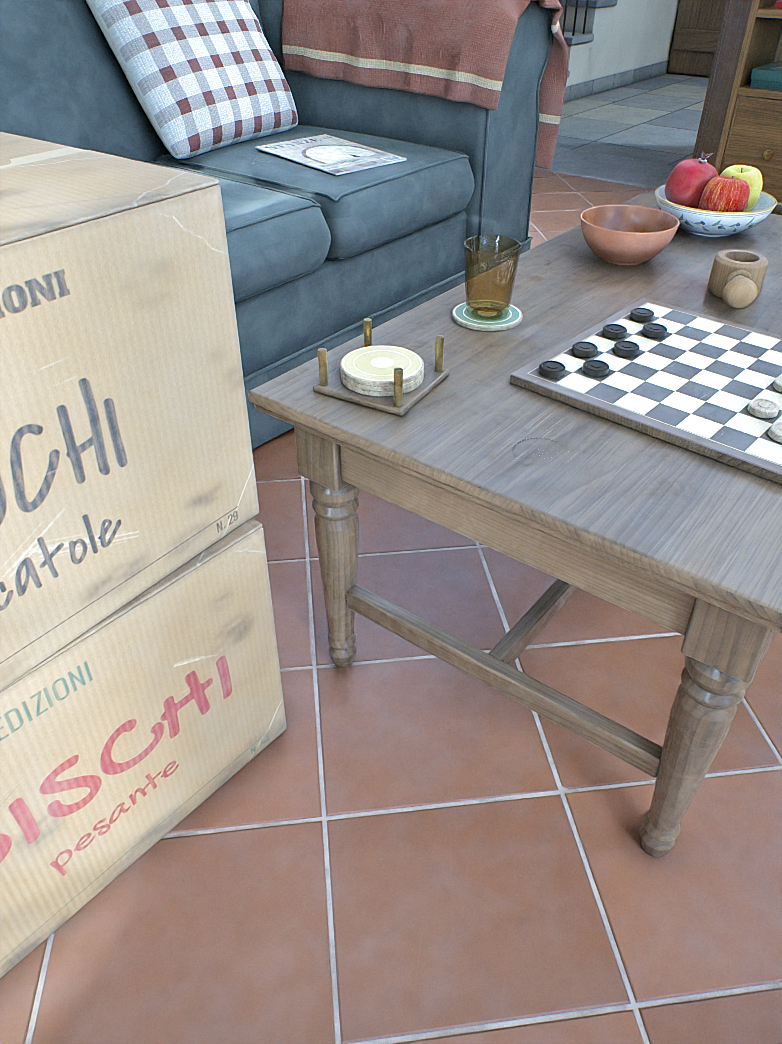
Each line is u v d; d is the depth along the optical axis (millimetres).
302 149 1807
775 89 2620
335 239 1606
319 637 1213
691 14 5699
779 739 1065
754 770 1028
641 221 1286
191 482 769
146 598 769
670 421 822
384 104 1984
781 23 2755
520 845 940
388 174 1697
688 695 770
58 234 567
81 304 601
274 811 974
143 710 827
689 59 5841
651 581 726
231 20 1834
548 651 1193
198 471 772
